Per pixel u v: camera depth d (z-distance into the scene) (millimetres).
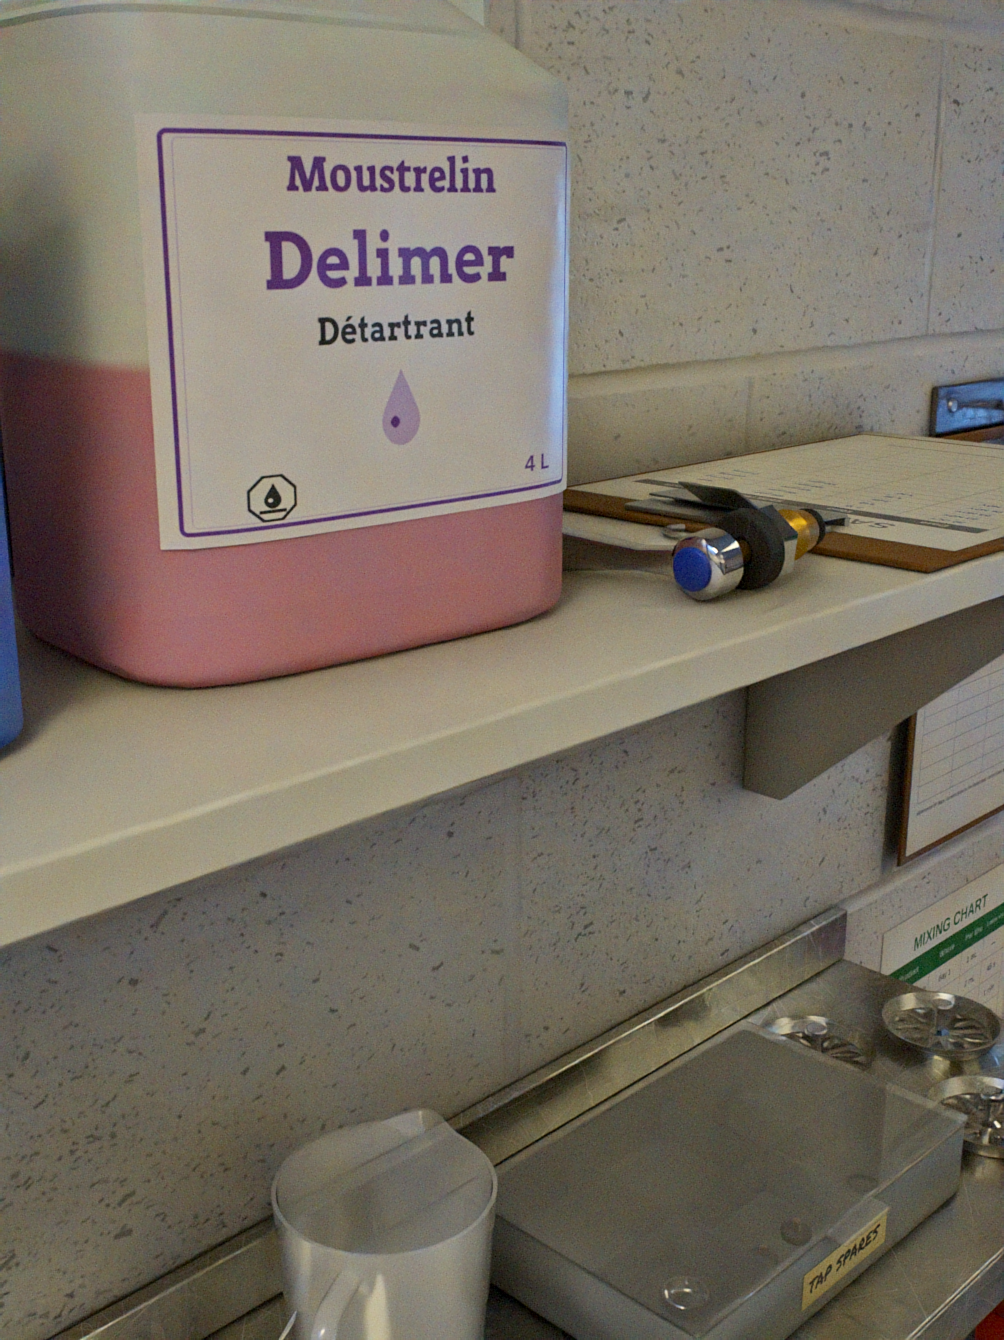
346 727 433
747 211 885
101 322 436
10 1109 651
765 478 813
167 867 371
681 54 819
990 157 1065
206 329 433
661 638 523
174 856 372
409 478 486
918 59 978
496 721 444
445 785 434
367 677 479
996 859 1299
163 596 452
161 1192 719
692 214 851
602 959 929
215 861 381
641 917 949
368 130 450
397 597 494
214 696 461
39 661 497
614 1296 712
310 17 433
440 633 510
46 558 490
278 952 742
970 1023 1026
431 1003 827
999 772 1237
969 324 1090
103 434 447
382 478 480
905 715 903
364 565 483
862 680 919
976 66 1029
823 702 942
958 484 795
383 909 787
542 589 538
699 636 525
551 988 899
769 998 1055
